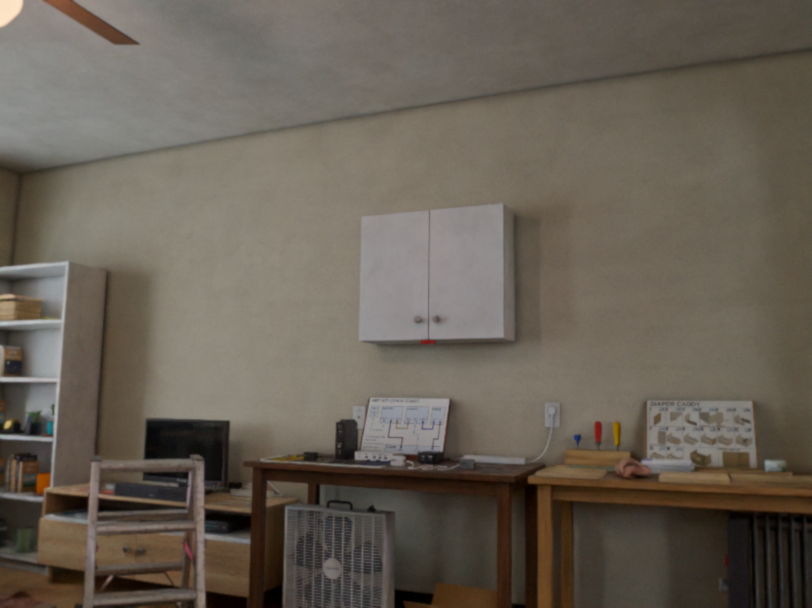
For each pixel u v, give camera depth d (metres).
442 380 3.413
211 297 4.014
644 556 2.960
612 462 2.969
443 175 3.551
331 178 3.805
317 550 3.165
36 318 4.425
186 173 4.206
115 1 2.677
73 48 3.046
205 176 4.146
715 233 3.017
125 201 4.371
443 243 3.265
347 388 3.605
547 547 2.553
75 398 4.063
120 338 4.242
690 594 2.872
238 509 3.276
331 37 2.952
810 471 2.761
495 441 3.274
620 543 3.005
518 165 3.404
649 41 2.935
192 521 2.714
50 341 4.435
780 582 2.409
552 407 3.171
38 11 2.742
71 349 4.051
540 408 3.213
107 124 3.917
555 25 2.827
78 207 4.527
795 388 2.821
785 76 2.983
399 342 3.418
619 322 3.127
